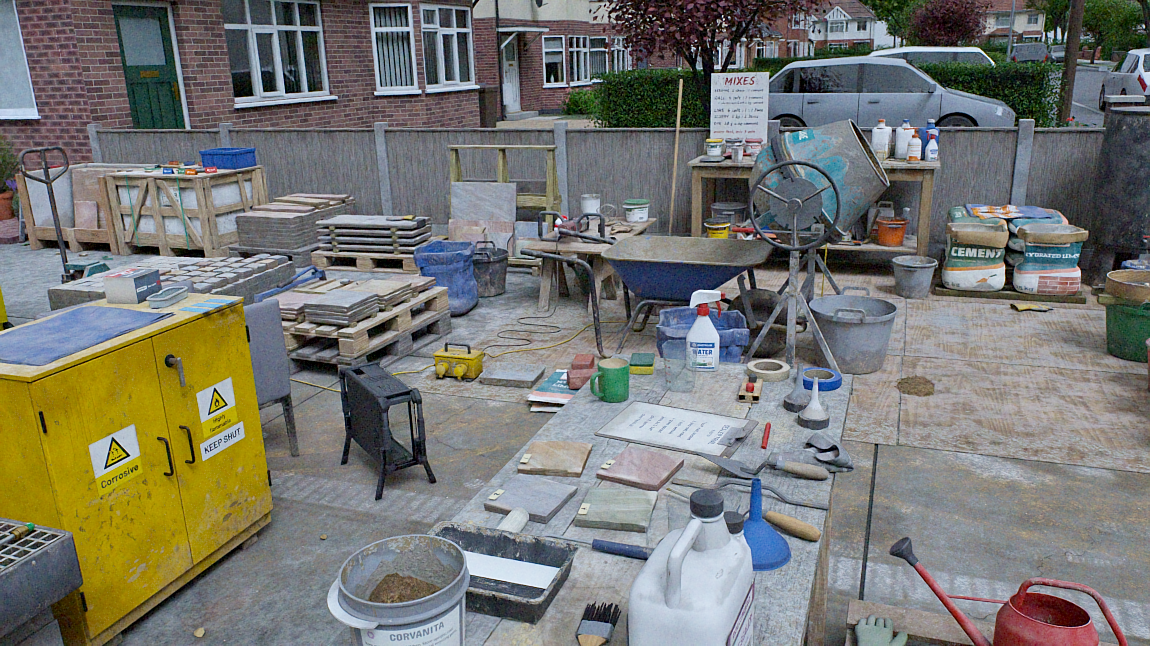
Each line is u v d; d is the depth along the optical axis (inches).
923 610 106.02
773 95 557.16
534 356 199.87
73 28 371.77
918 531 123.30
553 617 54.03
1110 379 175.63
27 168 404.44
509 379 180.57
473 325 225.41
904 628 93.92
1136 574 111.81
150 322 106.61
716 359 94.31
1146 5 1877.10
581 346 205.73
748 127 277.94
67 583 86.67
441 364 184.60
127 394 100.94
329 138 339.40
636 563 59.49
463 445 155.39
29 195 335.27
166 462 107.19
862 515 127.96
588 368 186.98
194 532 112.45
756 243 199.62
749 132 278.28
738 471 70.57
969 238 229.35
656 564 43.38
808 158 170.50
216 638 104.97
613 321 223.25
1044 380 176.20
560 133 305.27
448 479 142.96
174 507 108.95
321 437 160.60
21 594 82.08
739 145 273.92
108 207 320.02
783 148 174.07
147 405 103.78
